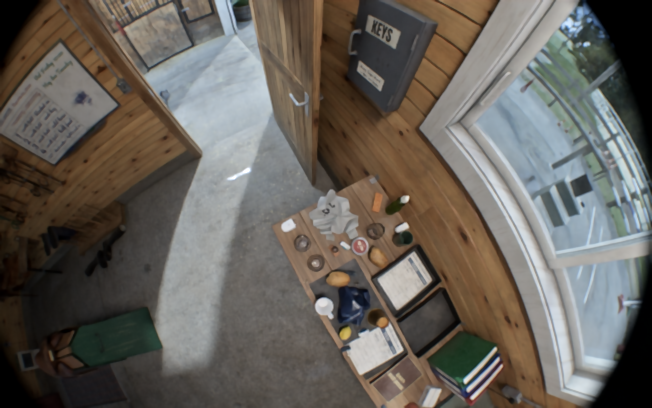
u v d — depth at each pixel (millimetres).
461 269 701
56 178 911
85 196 1310
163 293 1528
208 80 2541
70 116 706
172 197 1864
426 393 661
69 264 1529
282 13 630
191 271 1614
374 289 897
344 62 768
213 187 1897
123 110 1025
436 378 710
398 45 409
